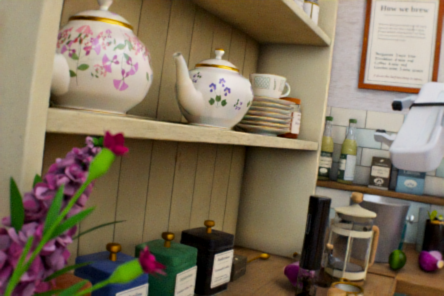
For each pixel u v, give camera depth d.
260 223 1.293
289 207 1.256
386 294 1.007
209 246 0.869
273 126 0.994
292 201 1.253
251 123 0.994
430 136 0.681
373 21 1.810
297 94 1.251
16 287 0.292
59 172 0.333
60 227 0.209
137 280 0.639
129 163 0.835
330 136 1.889
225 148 1.189
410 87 1.737
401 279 1.142
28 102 0.364
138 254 0.742
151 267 0.215
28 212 0.306
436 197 1.652
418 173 1.661
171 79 0.922
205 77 0.758
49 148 0.654
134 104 0.539
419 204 1.632
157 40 0.859
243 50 1.207
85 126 0.433
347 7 1.869
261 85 1.006
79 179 0.328
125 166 0.826
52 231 0.205
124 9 0.759
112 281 0.215
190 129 0.613
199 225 1.116
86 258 0.638
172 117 0.945
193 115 0.774
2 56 0.382
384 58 1.791
